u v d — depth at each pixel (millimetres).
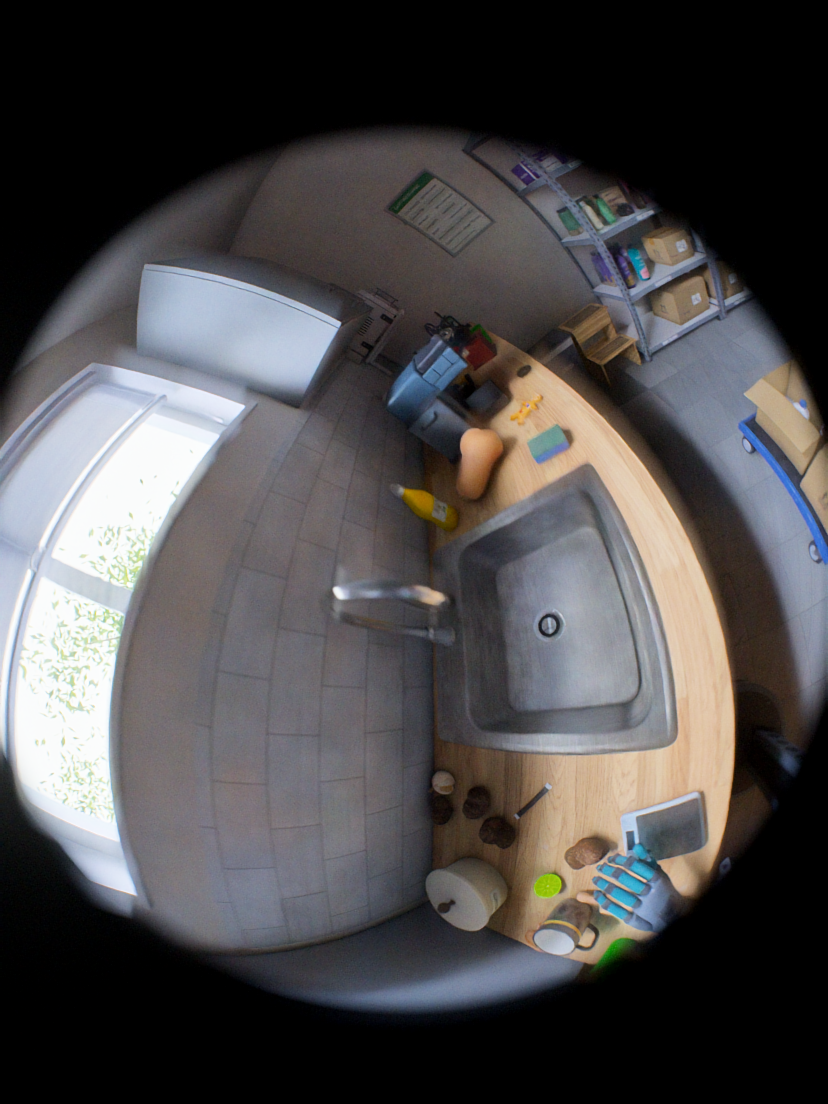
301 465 554
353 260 661
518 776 309
